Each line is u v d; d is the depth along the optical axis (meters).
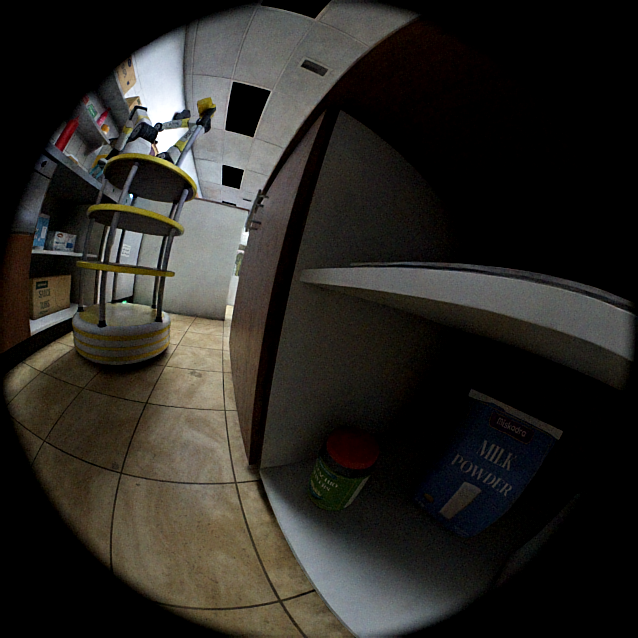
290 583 0.105
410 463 0.381
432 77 0.077
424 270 0.097
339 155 0.239
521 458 0.115
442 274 0.087
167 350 0.846
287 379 0.292
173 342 0.969
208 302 1.731
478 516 0.120
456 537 0.129
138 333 0.546
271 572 0.123
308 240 0.256
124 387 0.436
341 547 0.158
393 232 0.328
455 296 0.079
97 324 0.397
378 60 0.081
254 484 0.336
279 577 0.115
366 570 0.108
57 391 0.171
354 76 0.128
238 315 0.674
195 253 1.552
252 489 0.319
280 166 0.473
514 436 0.148
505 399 0.355
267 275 0.312
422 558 0.109
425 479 0.247
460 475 0.190
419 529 0.178
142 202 1.107
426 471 0.260
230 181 3.798
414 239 0.363
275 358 0.276
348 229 0.281
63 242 0.325
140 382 0.511
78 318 0.353
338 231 0.274
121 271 0.430
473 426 0.213
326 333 0.307
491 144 0.143
